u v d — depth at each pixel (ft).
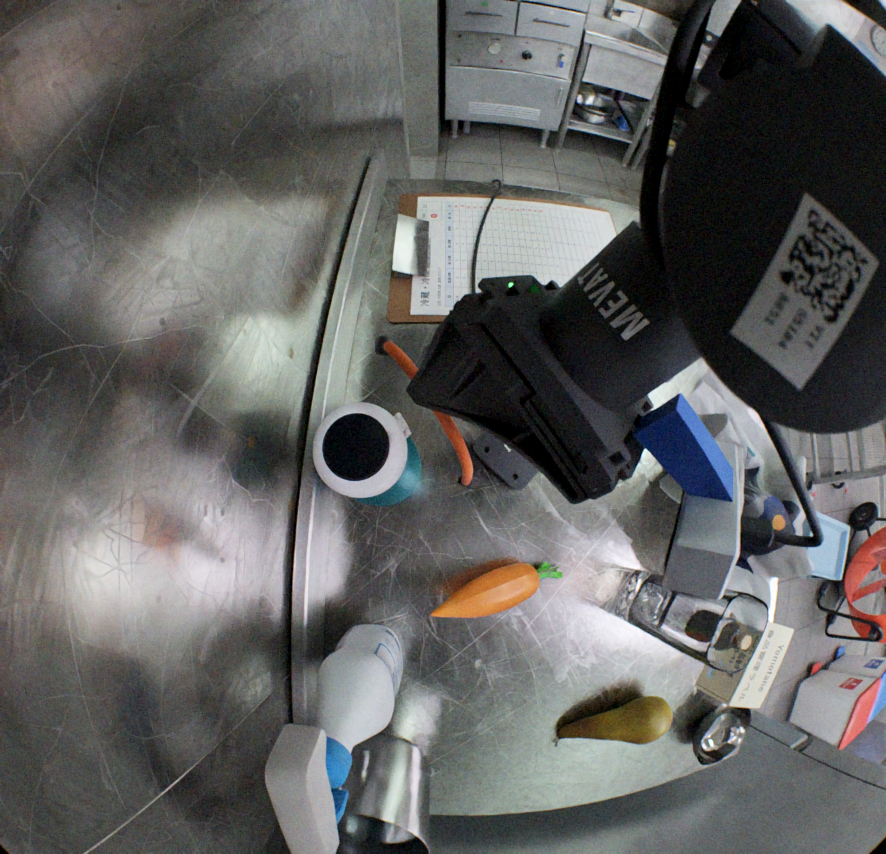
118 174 0.269
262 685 0.717
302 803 0.306
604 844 0.639
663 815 0.707
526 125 4.972
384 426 0.833
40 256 0.195
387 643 0.962
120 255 0.322
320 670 0.764
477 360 0.503
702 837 0.457
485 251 1.460
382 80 1.346
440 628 1.102
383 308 1.401
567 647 1.075
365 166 1.388
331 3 0.590
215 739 0.459
